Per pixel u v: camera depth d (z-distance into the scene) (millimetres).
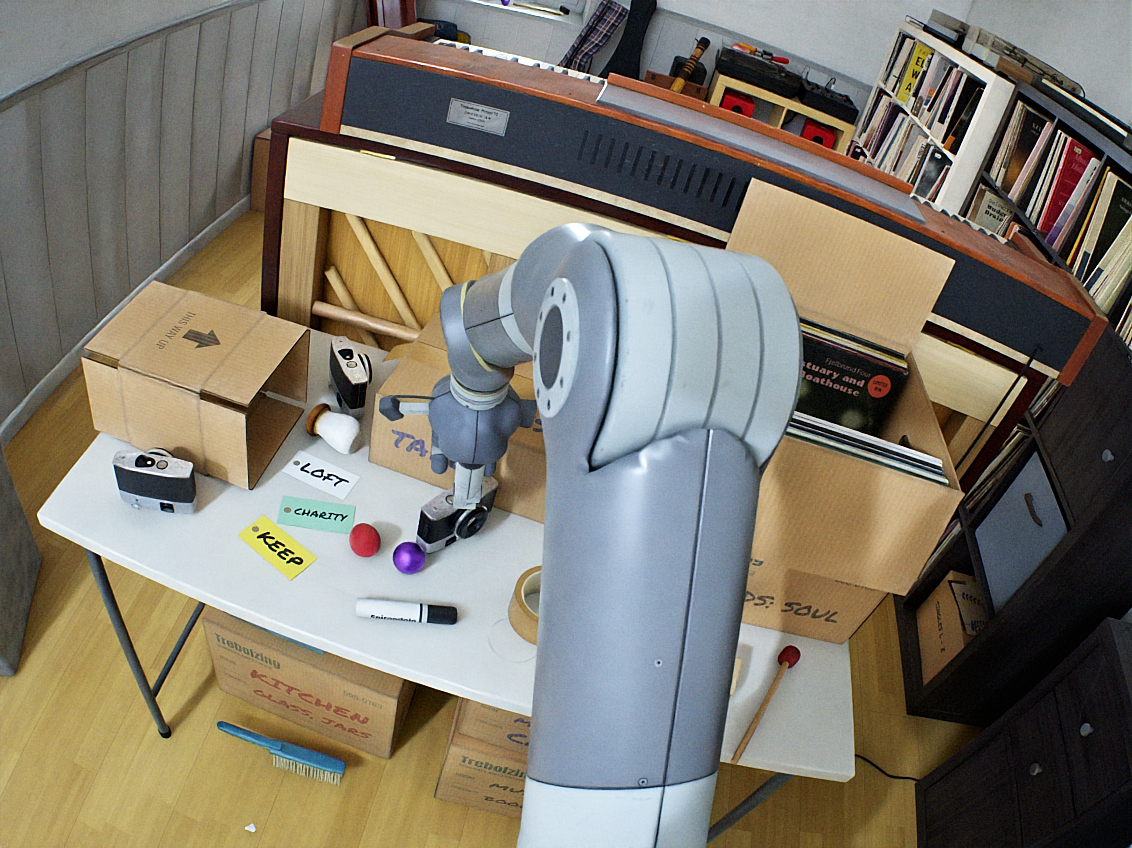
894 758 1754
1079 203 1646
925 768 1742
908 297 1053
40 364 1863
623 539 297
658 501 294
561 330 308
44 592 1488
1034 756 1277
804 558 902
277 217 1223
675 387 285
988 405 1210
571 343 295
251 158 2863
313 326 1380
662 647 298
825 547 894
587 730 306
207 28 2095
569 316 300
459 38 3967
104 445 984
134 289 2312
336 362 1151
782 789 1634
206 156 2484
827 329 1093
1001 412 1213
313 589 920
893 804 1642
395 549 965
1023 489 1708
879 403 1097
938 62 2656
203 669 1506
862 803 1633
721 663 313
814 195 1032
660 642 298
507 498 1086
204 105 2314
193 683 1472
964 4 3376
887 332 1092
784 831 1545
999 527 1775
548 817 318
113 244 2082
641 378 281
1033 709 1352
